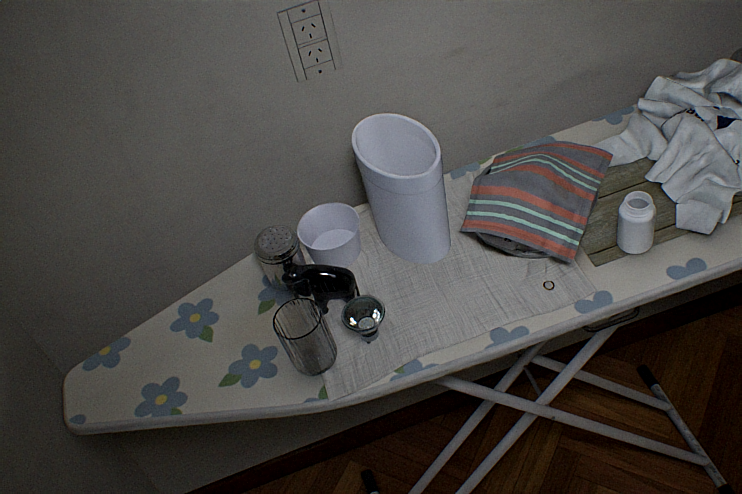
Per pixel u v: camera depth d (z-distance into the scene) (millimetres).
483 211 1195
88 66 1165
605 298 1155
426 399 2024
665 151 1226
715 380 2025
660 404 1940
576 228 1160
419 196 1131
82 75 1171
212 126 1292
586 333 2050
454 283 1212
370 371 1137
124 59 1173
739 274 2075
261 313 1234
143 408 1160
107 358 1227
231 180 1376
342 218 1292
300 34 1223
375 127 1210
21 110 1181
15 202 1280
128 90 1207
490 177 1202
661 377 2050
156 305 1521
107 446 1676
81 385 1203
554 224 1161
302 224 1266
